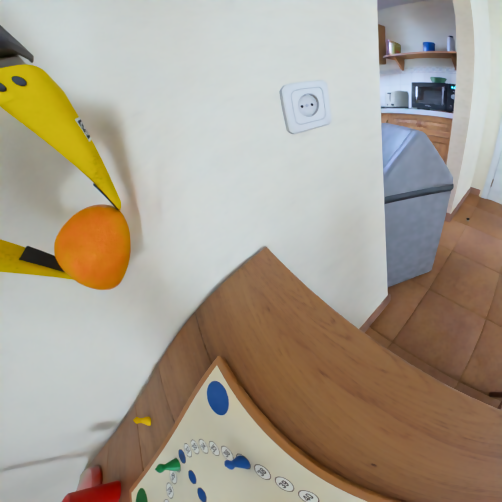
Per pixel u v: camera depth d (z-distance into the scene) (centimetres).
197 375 9.9
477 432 8.9
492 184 167.7
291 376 13.0
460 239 135.6
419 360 77.1
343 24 11.6
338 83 21.3
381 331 88.4
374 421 10.6
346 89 23.3
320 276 42.5
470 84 69.1
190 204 13.0
